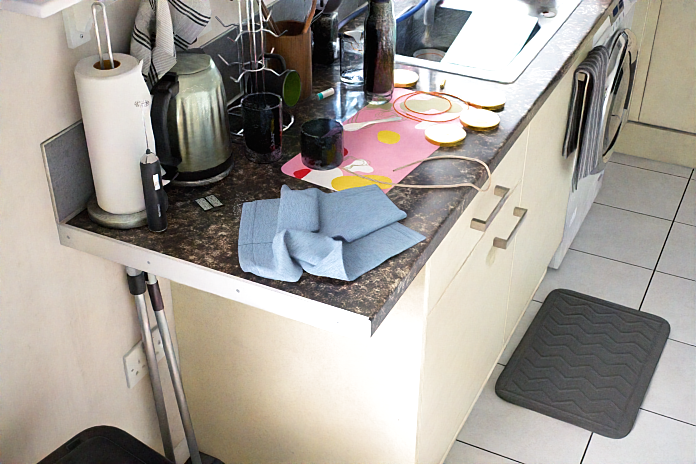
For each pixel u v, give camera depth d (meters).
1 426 1.684
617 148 3.792
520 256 2.477
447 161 1.876
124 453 1.606
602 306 2.942
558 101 2.423
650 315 2.906
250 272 1.558
